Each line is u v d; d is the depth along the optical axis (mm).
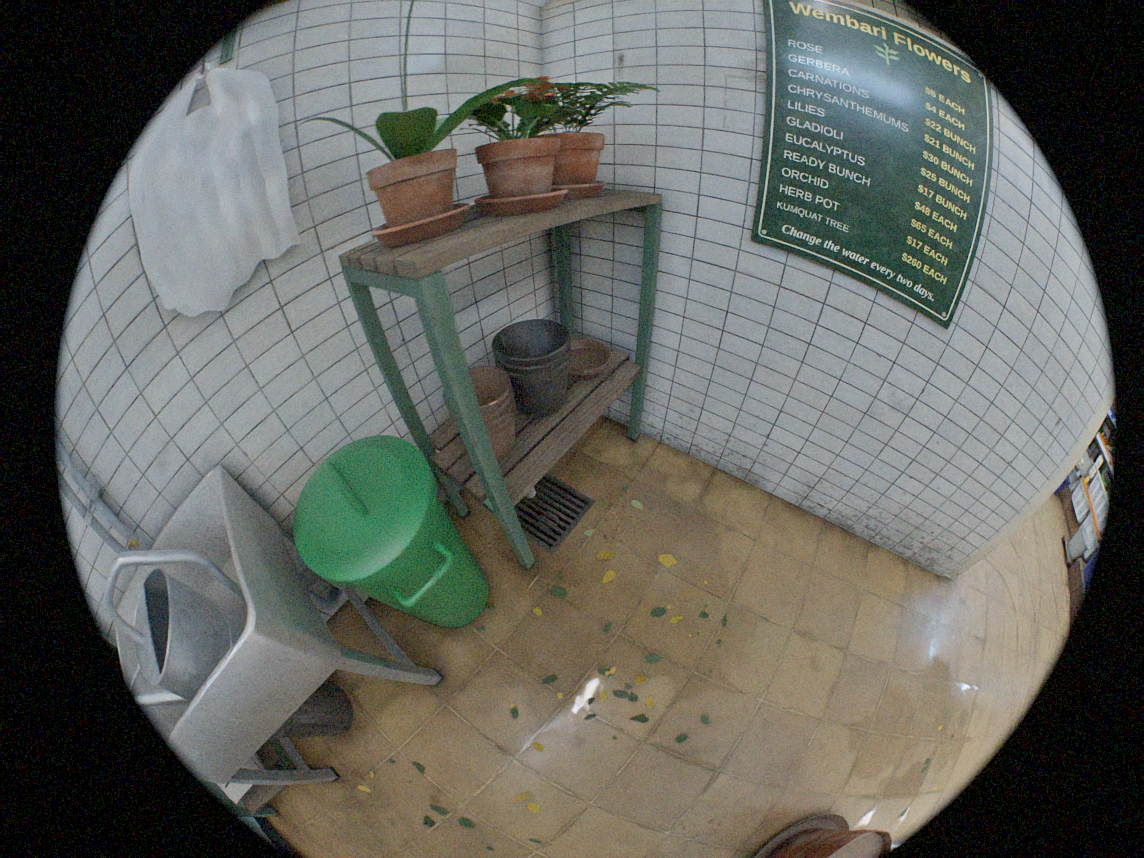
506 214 379
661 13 265
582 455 1042
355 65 203
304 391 451
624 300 827
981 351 305
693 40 295
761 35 221
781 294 576
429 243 308
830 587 670
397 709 481
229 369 305
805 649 565
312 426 487
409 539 375
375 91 270
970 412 375
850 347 536
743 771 367
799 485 825
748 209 507
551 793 369
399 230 293
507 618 686
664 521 871
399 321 578
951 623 441
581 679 582
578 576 767
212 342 262
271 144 179
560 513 897
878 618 563
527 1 288
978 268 237
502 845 240
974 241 213
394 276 297
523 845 247
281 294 347
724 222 554
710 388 836
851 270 440
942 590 538
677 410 952
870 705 387
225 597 278
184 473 250
